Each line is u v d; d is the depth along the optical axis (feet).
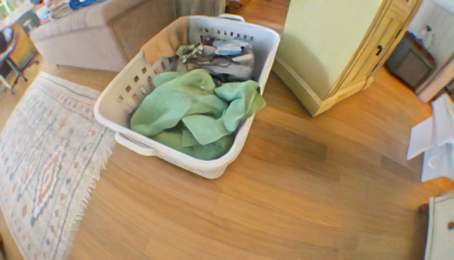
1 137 2.074
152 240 1.559
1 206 1.253
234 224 1.679
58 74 3.044
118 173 1.905
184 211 1.736
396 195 1.684
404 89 2.924
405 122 2.363
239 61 1.646
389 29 1.184
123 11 1.577
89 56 2.158
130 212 1.690
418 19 2.139
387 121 2.345
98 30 1.573
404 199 1.629
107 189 1.797
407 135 2.206
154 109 1.375
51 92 2.689
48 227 1.389
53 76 3.022
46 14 1.809
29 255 1.036
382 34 1.275
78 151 2.005
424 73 2.261
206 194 1.831
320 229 1.604
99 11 1.328
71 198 1.666
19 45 3.047
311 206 1.743
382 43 1.448
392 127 2.283
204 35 2.151
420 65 2.207
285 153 2.058
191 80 1.375
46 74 3.138
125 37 1.855
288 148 2.093
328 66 1.707
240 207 1.766
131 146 0.992
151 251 1.496
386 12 0.814
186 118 1.205
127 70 1.442
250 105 1.146
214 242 1.583
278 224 1.667
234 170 1.961
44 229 1.355
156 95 1.288
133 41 2.039
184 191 1.840
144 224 1.639
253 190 1.853
